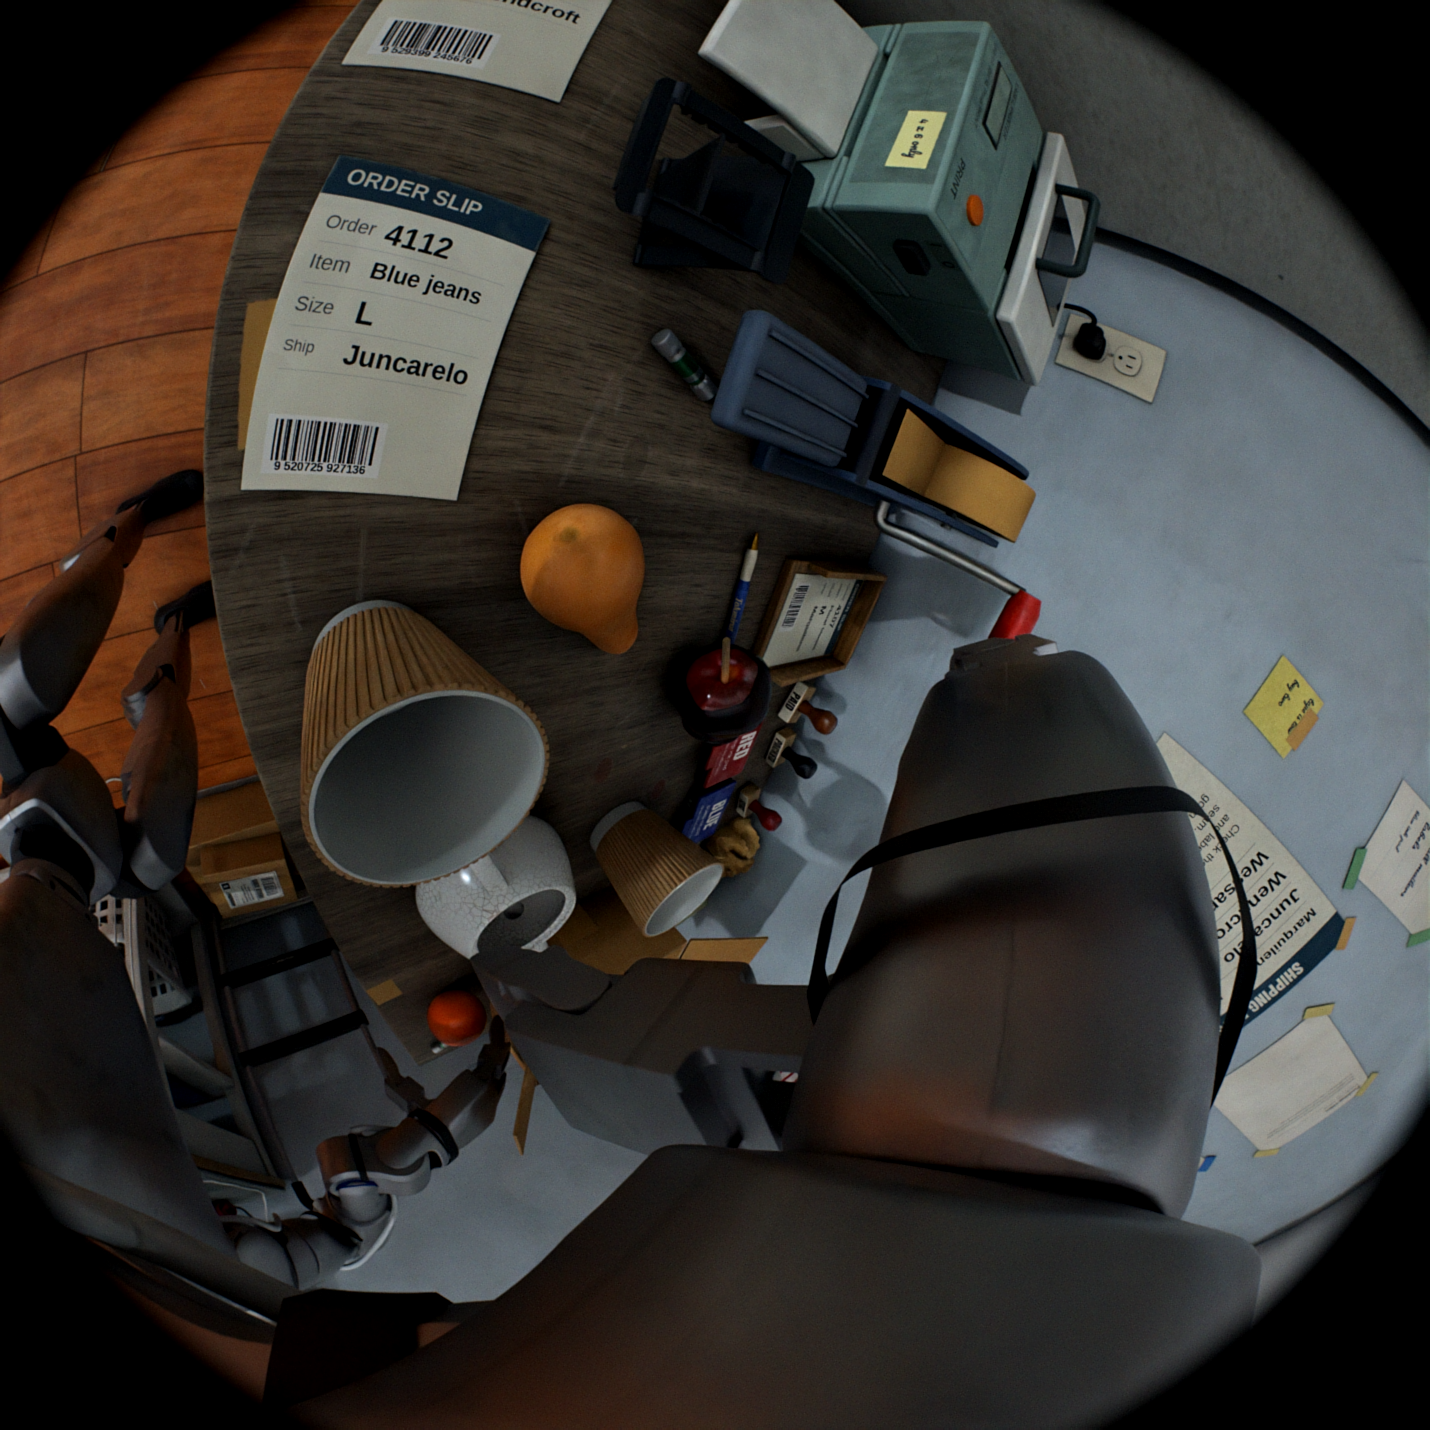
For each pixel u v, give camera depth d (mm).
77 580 180
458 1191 658
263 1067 670
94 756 508
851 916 695
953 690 67
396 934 344
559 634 303
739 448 309
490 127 87
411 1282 413
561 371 198
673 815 575
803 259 230
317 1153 205
